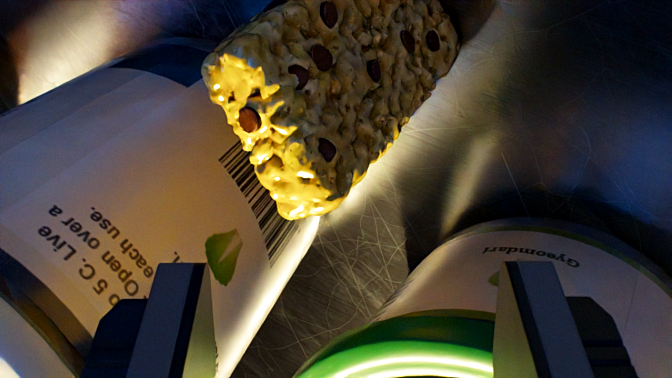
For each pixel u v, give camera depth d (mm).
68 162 232
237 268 254
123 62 286
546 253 265
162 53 291
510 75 271
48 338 224
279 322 357
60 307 203
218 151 263
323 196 208
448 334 225
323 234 328
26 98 355
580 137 272
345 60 222
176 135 257
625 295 257
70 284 208
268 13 210
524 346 127
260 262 266
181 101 268
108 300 213
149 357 122
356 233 322
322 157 207
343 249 328
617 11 250
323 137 209
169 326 128
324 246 330
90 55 332
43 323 223
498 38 267
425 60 255
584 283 255
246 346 273
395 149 299
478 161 289
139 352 123
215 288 244
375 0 239
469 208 299
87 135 243
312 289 342
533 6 259
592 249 270
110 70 280
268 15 210
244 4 296
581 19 255
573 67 262
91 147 239
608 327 134
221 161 261
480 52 272
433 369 232
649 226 276
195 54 292
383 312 265
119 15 318
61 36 333
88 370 127
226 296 249
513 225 283
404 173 302
